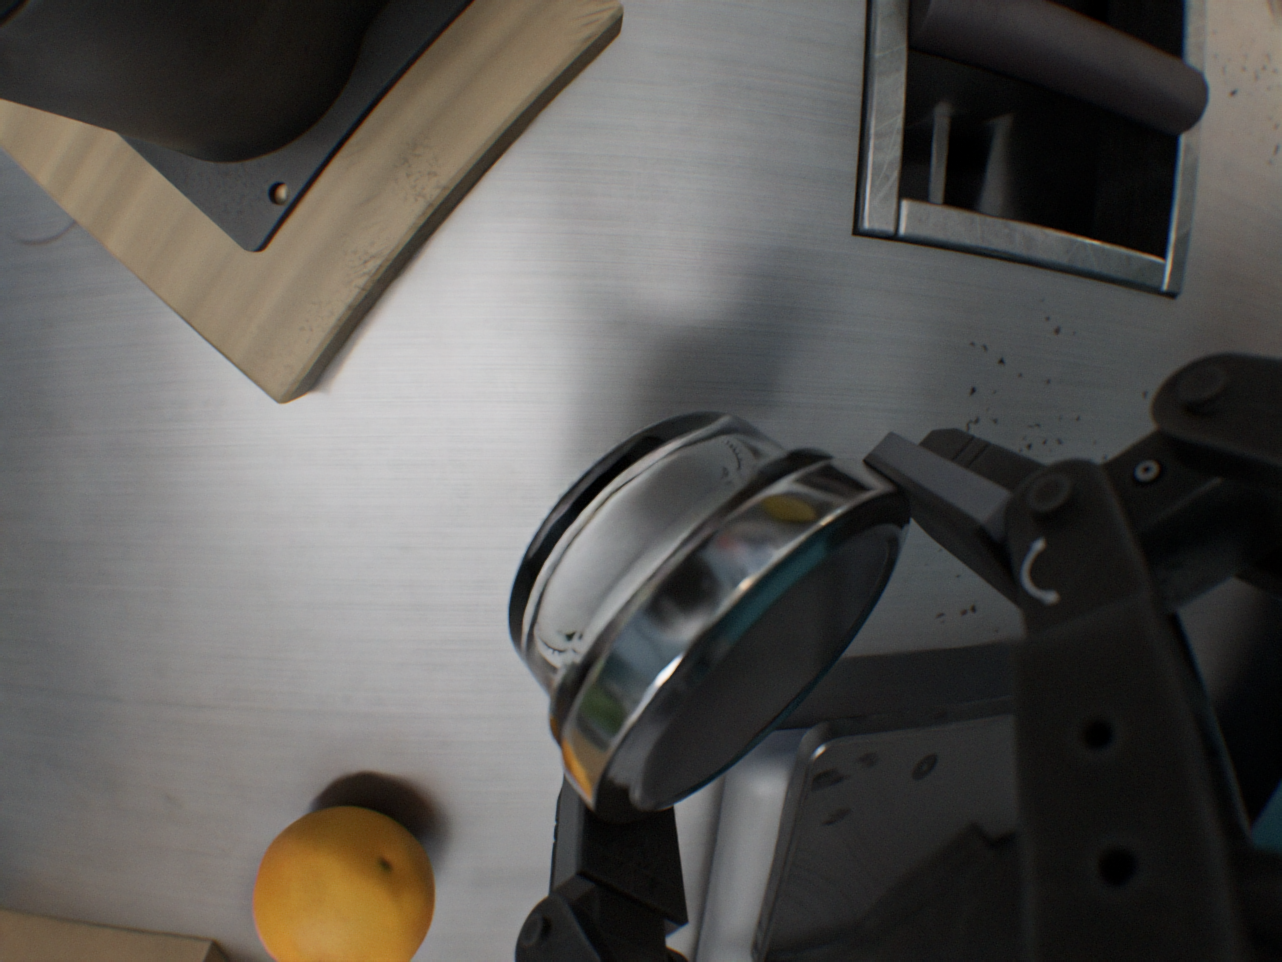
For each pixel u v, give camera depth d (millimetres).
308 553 171
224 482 160
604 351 164
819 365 173
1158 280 173
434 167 127
